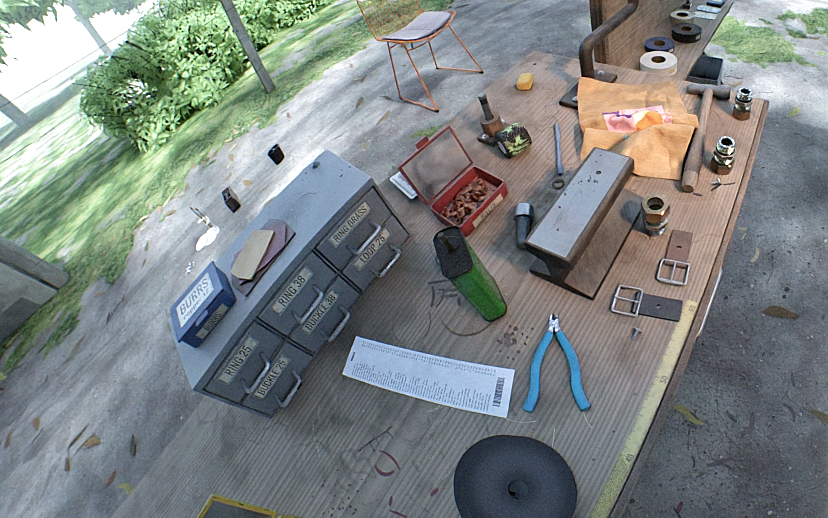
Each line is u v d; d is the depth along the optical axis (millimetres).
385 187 592
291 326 316
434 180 532
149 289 928
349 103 2236
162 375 664
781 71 2439
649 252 512
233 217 1412
